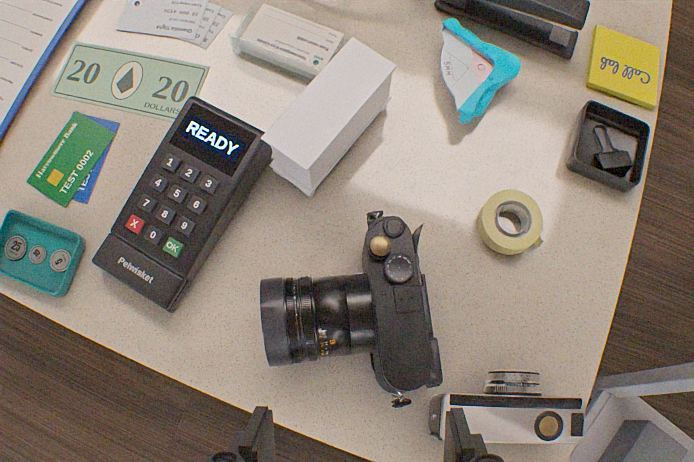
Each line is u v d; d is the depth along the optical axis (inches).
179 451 46.04
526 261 20.78
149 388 47.51
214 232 19.95
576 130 21.64
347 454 46.07
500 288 20.51
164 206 19.70
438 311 20.29
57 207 21.38
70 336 48.69
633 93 22.39
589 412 41.76
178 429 46.56
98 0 24.12
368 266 17.76
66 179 21.61
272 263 20.78
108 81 22.88
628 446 37.19
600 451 40.35
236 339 20.02
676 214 51.84
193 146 20.09
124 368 47.97
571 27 21.35
